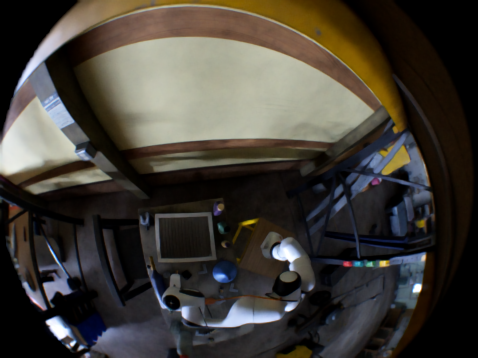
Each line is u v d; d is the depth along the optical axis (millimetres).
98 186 1085
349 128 1161
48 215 418
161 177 1358
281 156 1565
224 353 864
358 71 154
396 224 2278
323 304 1228
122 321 699
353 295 1612
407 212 2485
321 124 1042
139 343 593
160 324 894
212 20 255
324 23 79
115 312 727
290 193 1955
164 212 781
